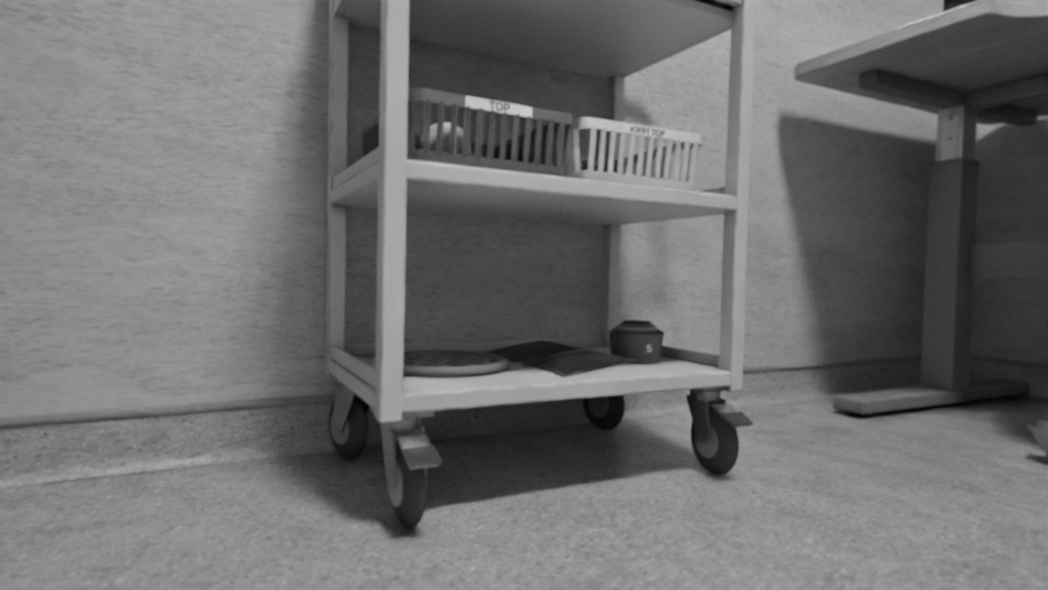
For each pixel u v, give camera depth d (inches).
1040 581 23.62
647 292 49.71
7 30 30.71
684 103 50.66
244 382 36.23
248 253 36.05
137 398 33.81
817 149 58.30
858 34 60.28
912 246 65.76
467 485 32.39
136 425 33.75
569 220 42.71
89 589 21.31
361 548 24.78
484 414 43.35
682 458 38.22
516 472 34.71
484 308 43.13
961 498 32.47
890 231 63.93
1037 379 64.16
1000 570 24.41
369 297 39.40
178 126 34.18
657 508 29.83
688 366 36.44
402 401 26.11
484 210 37.39
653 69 49.06
